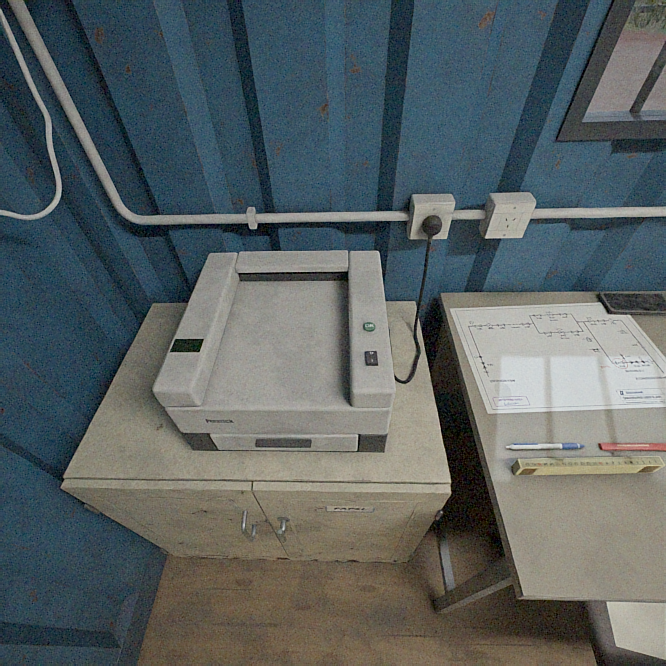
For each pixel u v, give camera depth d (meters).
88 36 0.567
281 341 0.663
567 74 0.588
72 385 0.795
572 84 0.598
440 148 0.679
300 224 0.807
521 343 0.814
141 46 0.575
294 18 0.545
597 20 0.538
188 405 0.567
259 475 0.664
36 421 0.744
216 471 0.672
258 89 0.615
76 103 0.670
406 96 0.617
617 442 0.652
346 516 0.755
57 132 0.675
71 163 0.718
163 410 0.764
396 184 0.733
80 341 0.819
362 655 1.029
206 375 0.592
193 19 0.576
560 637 1.041
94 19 0.552
